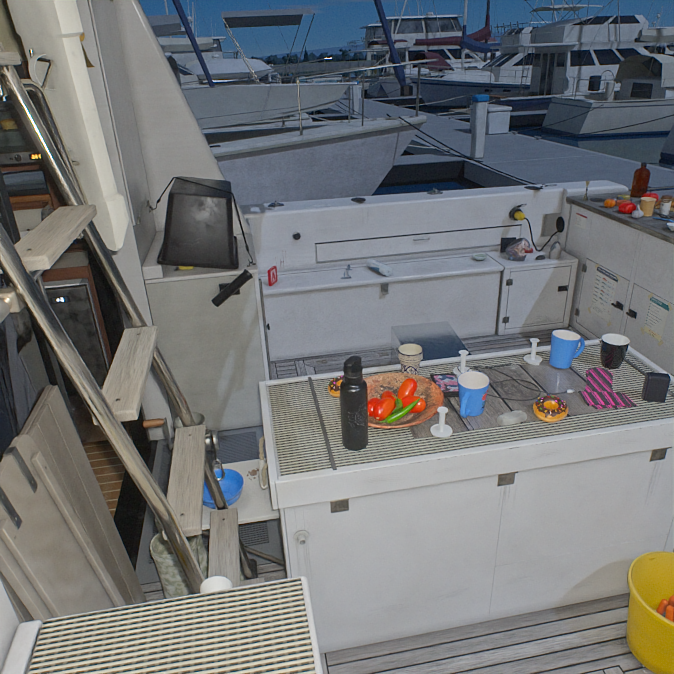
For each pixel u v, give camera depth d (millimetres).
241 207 3585
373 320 3530
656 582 1774
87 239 1194
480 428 1598
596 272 3451
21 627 940
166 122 2782
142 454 2719
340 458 1508
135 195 2461
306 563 1589
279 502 1454
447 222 3651
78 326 2516
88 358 2589
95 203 1339
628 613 1724
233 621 929
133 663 869
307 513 1510
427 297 3527
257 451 2704
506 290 3576
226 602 962
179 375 2705
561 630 1801
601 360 1875
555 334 1891
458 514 1610
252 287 2579
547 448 1536
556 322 3749
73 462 1572
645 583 1771
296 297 3374
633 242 3087
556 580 1816
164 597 1981
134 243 2398
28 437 1295
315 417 1687
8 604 932
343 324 3505
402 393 1700
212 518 1527
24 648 905
